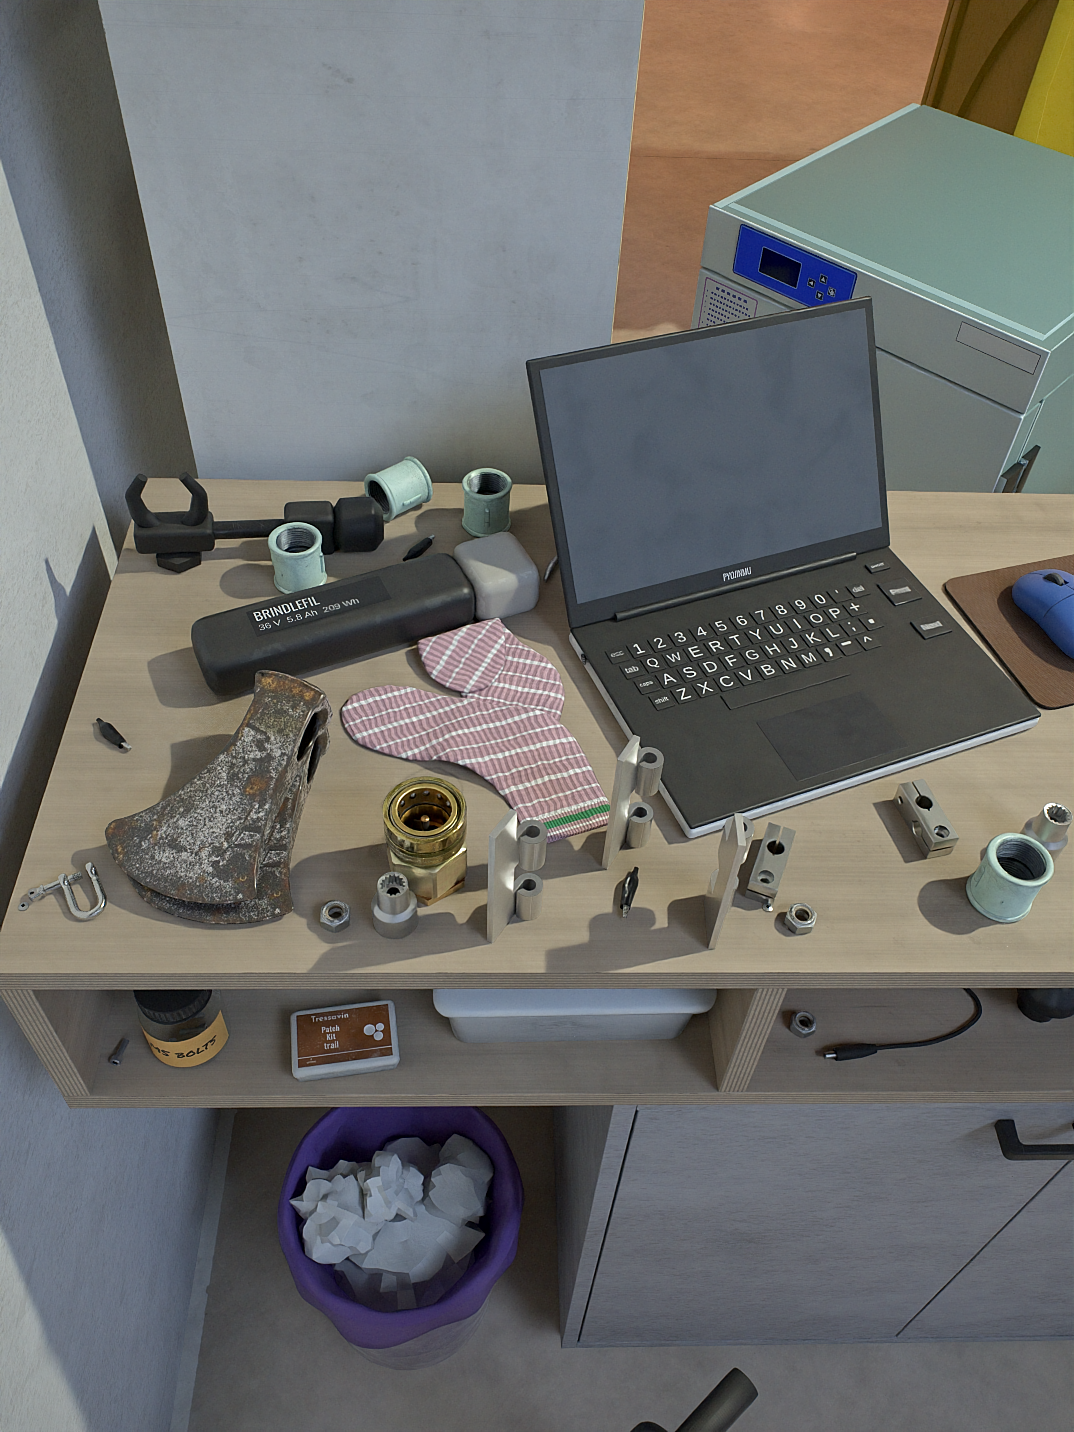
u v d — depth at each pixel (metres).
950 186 1.895
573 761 0.888
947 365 1.689
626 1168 1.045
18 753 0.961
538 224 0.961
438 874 0.780
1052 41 2.164
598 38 0.858
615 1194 1.104
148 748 0.885
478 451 1.125
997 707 0.925
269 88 0.878
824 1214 1.147
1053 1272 1.305
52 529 1.032
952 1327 1.465
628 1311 1.379
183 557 1.009
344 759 0.886
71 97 1.070
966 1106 0.960
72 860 0.816
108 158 1.177
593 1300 1.343
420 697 0.925
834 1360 1.540
